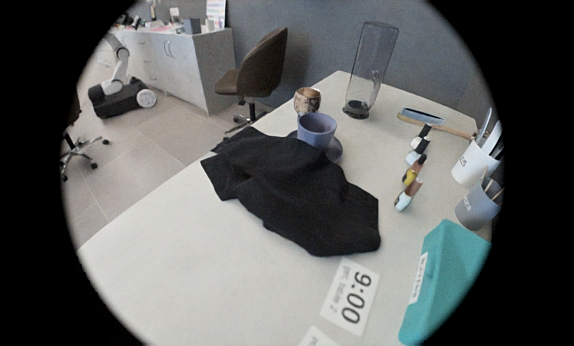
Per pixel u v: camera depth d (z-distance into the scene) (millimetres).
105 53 2863
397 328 220
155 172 1396
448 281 212
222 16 1605
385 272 275
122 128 1778
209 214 332
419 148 408
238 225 321
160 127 1801
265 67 1164
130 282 244
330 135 388
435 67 1016
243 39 1693
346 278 267
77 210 1109
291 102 633
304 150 404
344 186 379
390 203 365
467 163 381
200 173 397
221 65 1787
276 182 365
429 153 482
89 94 1690
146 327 206
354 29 1160
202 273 264
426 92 1125
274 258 286
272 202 314
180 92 2016
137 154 1524
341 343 212
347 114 588
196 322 220
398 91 763
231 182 375
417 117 564
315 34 1321
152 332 203
